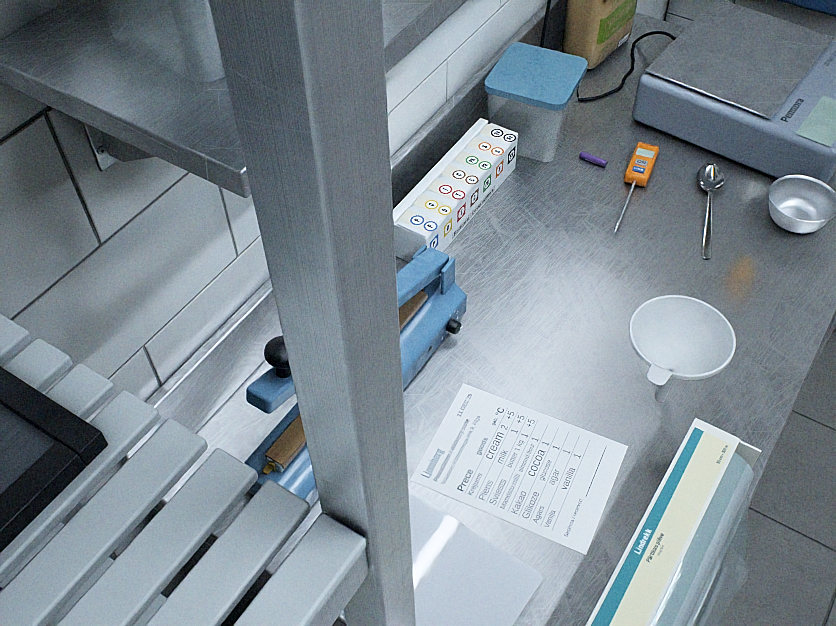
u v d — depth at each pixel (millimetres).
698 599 854
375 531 379
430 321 1090
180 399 986
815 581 1823
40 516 387
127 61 606
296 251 253
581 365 1101
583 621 895
